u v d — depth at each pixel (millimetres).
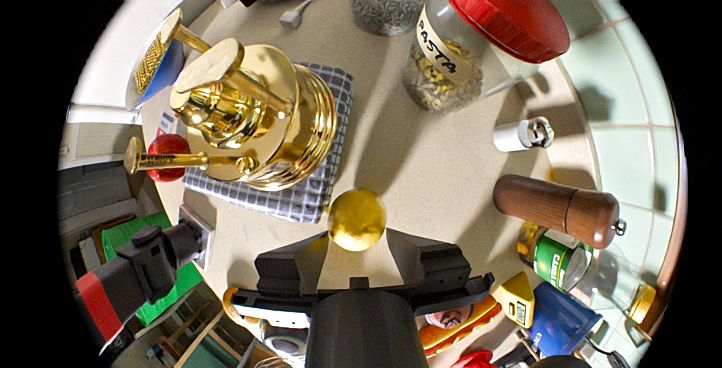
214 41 180
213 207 226
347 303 77
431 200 228
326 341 61
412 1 151
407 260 132
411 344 62
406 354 56
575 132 144
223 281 246
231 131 71
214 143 73
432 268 102
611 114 81
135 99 126
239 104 65
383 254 238
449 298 106
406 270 135
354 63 200
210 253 231
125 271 64
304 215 161
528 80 174
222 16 170
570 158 173
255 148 80
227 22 175
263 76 75
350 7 155
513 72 190
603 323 128
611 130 90
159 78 125
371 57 199
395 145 218
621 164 90
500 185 212
